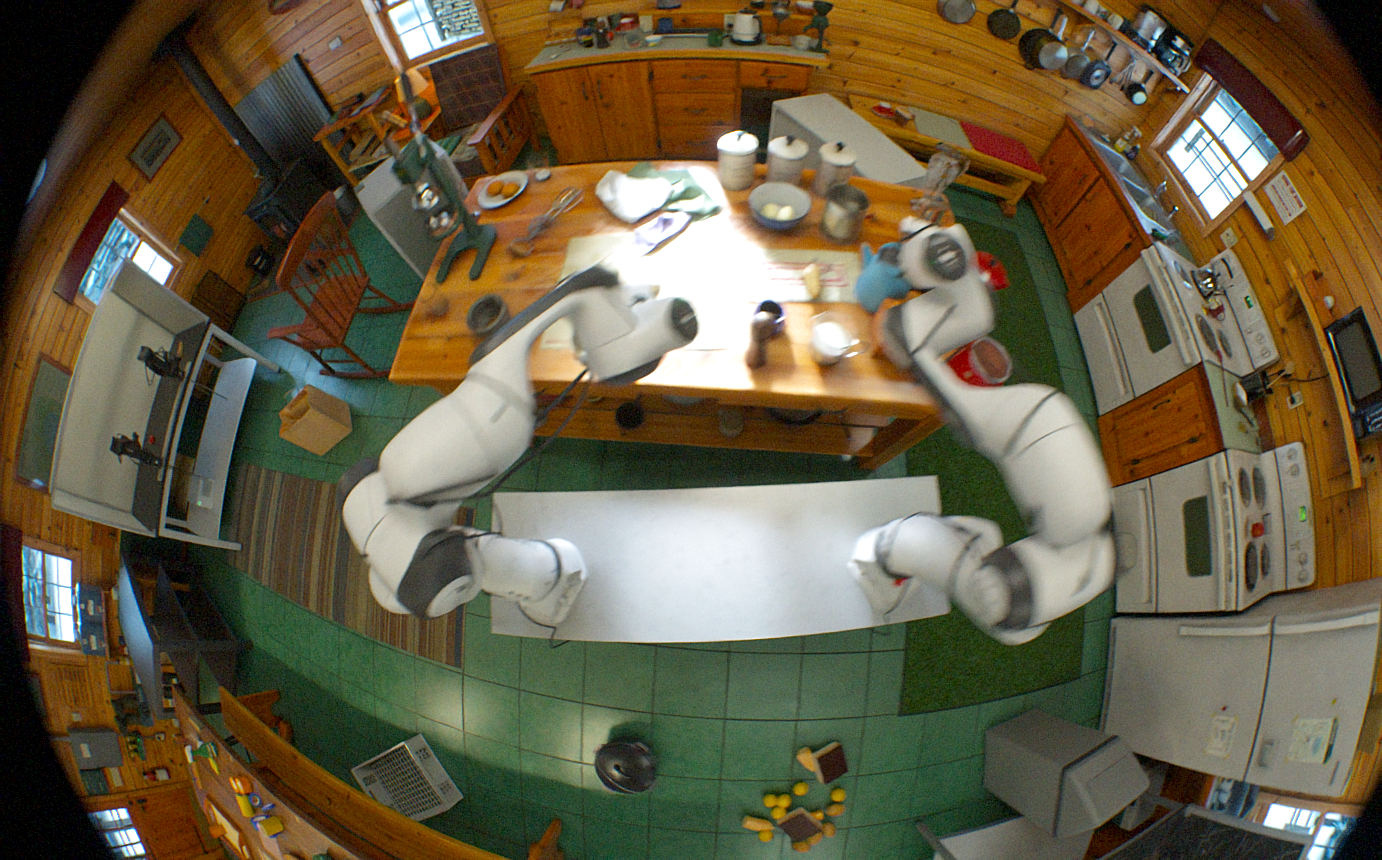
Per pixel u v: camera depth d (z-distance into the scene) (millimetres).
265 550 1617
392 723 1426
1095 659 1570
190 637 933
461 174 2005
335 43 1136
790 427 1695
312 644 1495
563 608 976
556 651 1612
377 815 912
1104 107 1531
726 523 1058
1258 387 955
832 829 1331
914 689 1576
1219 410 1043
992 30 1366
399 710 1454
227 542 1459
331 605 1575
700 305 1061
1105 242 1756
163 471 930
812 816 1353
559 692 1558
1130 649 1376
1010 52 1491
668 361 1014
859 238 1150
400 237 1520
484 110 1987
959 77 1818
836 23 1654
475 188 1225
